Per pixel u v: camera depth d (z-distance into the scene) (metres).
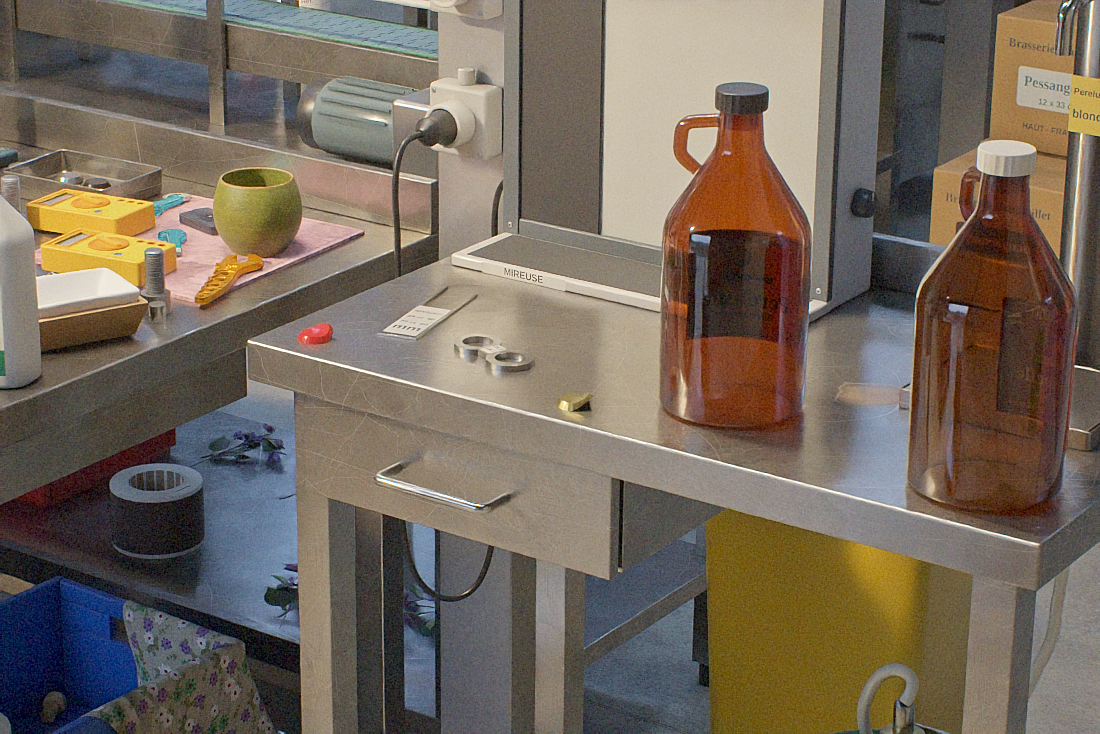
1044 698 3.856
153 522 3.767
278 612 3.629
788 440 2.325
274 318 2.822
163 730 3.065
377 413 2.481
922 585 3.194
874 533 2.209
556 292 2.686
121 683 3.294
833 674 3.283
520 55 2.755
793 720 3.336
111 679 3.304
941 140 5.536
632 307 2.646
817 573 3.247
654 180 2.710
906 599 3.198
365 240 3.003
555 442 2.372
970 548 2.161
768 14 2.583
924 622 3.218
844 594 3.237
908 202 6.112
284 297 2.829
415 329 2.572
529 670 3.148
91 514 3.929
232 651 3.143
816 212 2.605
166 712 3.065
